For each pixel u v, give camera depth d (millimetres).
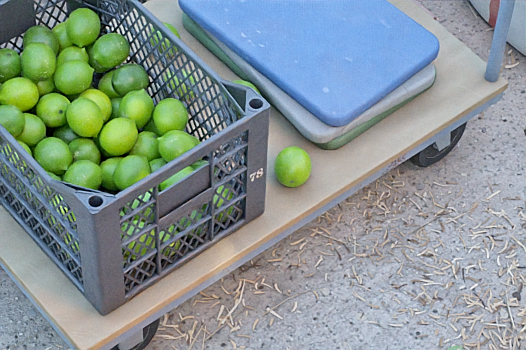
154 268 2633
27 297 2918
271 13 2948
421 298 2947
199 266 2688
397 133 2892
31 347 2850
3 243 2704
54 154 2660
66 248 2584
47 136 2797
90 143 2731
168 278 2670
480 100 2952
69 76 2742
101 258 2479
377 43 2910
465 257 3012
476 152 3178
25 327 2876
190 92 2884
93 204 2415
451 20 3410
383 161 2850
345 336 2891
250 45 2895
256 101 2541
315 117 2830
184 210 2559
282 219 2758
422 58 2891
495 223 3066
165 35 2689
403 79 2873
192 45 3012
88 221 2412
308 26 2931
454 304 2940
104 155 2784
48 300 2633
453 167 3151
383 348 2877
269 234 2739
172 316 2904
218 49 2971
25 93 2715
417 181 3126
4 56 2769
